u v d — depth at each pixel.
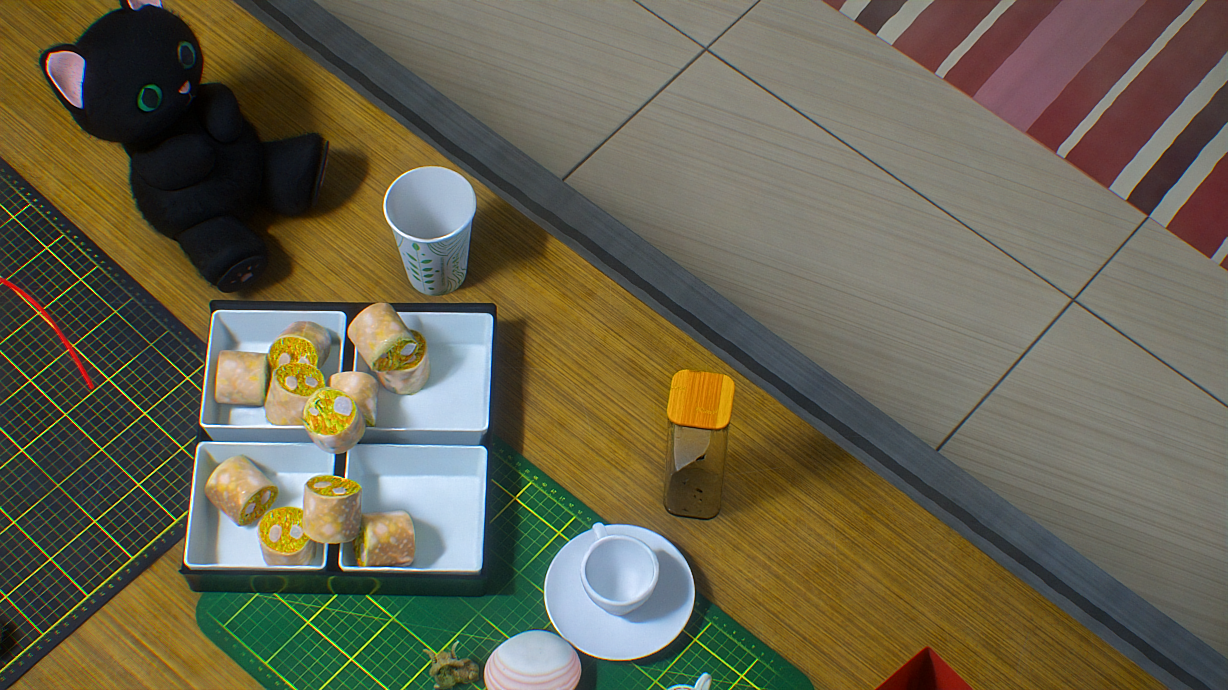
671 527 1.977
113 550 1.956
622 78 3.178
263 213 2.140
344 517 1.876
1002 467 2.873
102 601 1.931
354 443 1.947
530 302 2.092
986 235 3.051
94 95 1.955
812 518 1.983
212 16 2.260
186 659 1.907
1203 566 2.803
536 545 1.964
